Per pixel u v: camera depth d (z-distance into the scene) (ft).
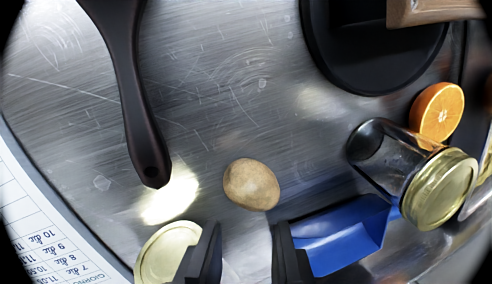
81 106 0.503
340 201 0.920
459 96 0.728
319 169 0.808
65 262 0.648
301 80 0.641
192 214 0.728
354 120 0.761
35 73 0.442
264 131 0.676
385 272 0.917
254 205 0.577
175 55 0.521
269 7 0.535
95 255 0.669
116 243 0.691
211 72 0.561
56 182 0.555
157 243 0.665
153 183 0.507
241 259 0.895
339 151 0.800
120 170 0.596
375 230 0.892
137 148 0.456
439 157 0.512
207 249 0.286
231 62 0.565
